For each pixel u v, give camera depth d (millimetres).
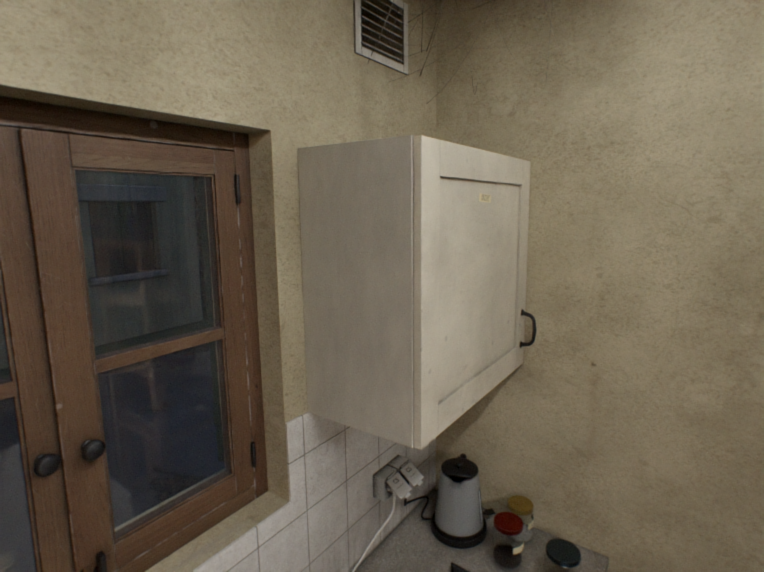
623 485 1297
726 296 1102
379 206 893
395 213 874
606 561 1327
